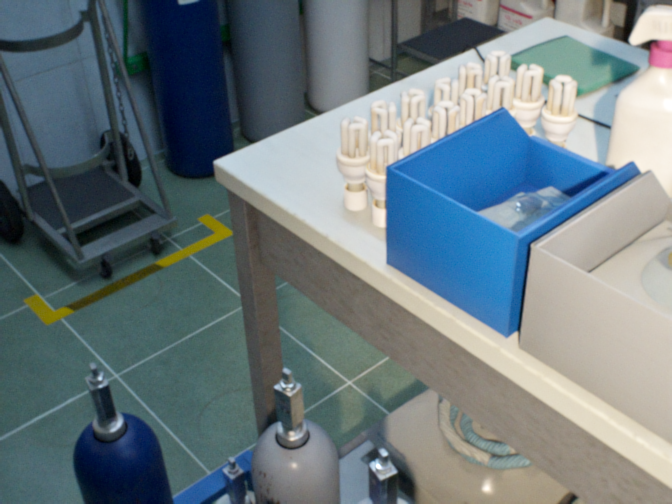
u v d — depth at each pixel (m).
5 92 2.535
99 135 2.806
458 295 0.900
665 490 0.801
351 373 2.109
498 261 0.831
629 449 0.776
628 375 0.760
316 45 3.001
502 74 1.133
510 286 0.833
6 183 2.665
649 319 0.716
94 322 2.289
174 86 2.638
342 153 1.021
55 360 2.179
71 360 2.177
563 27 1.480
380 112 1.021
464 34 3.177
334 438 1.948
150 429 1.120
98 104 2.754
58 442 1.965
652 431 0.767
